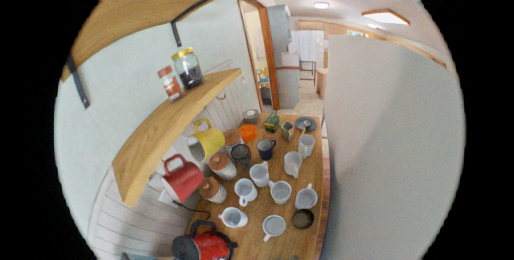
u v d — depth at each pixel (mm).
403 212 69
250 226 401
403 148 128
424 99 58
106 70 94
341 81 596
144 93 249
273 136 747
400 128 144
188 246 191
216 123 639
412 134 101
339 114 658
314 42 2271
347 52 429
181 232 351
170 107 259
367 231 154
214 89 284
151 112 287
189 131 459
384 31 1671
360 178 312
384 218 119
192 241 209
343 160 519
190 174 242
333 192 554
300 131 754
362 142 346
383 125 219
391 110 179
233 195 520
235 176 598
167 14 164
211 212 460
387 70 168
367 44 230
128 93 192
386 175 174
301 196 459
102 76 87
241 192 517
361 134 360
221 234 363
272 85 2144
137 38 151
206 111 552
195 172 256
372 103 279
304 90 3036
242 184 510
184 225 382
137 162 128
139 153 144
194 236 235
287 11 1393
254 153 691
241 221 361
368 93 301
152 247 172
